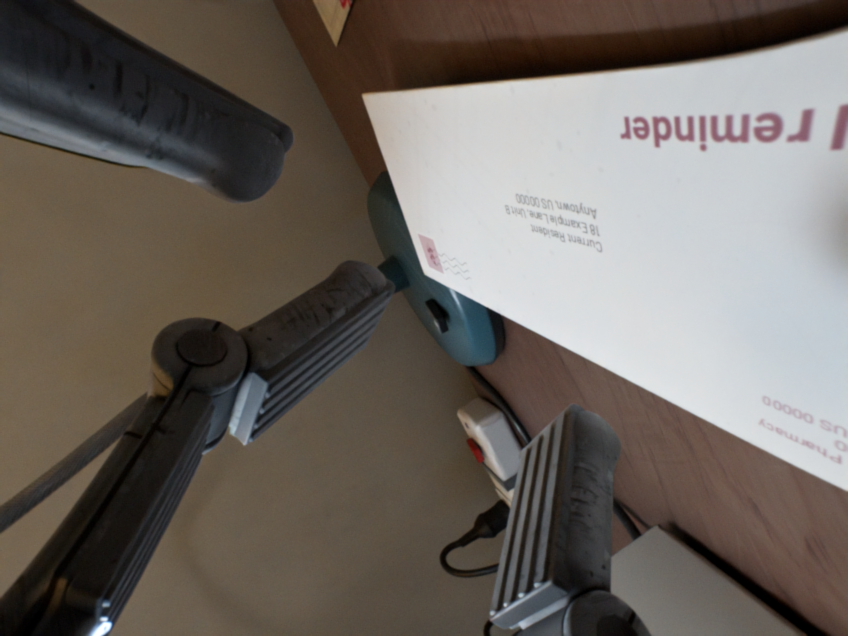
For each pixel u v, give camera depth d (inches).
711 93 4.40
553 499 3.87
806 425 5.28
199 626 19.25
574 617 3.21
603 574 3.52
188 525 18.72
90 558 2.50
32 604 2.50
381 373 19.82
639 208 5.67
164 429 3.04
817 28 3.94
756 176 4.42
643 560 9.80
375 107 10.13
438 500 21.05
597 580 3.46
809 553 7.18
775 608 8.76
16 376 16.85
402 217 12.49
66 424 17.35
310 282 18.75
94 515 2.62
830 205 4.11
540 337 11.29
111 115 2.24
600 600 3.33
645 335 6.63
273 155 2.88
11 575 17.58
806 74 3.86
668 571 9.41
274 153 2.88
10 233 16.35
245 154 2.75
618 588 9.55
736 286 5.11
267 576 19.66
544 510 3.91
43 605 2.49
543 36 6.27
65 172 16.50
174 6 16.70
